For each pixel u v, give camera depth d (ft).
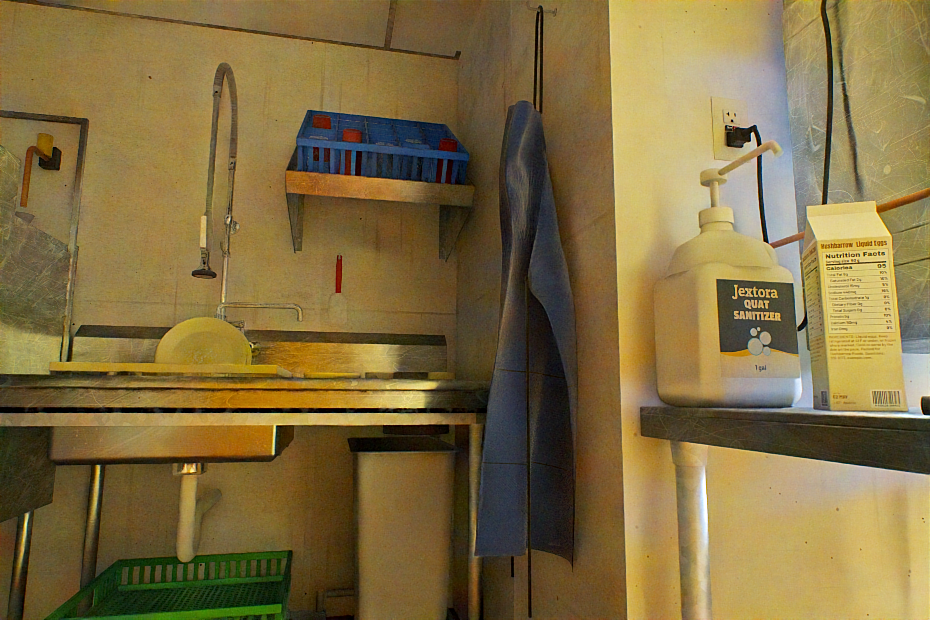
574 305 3.588
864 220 2.165
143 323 6.555
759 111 3.464
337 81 7.433
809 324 2.278
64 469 6.194
